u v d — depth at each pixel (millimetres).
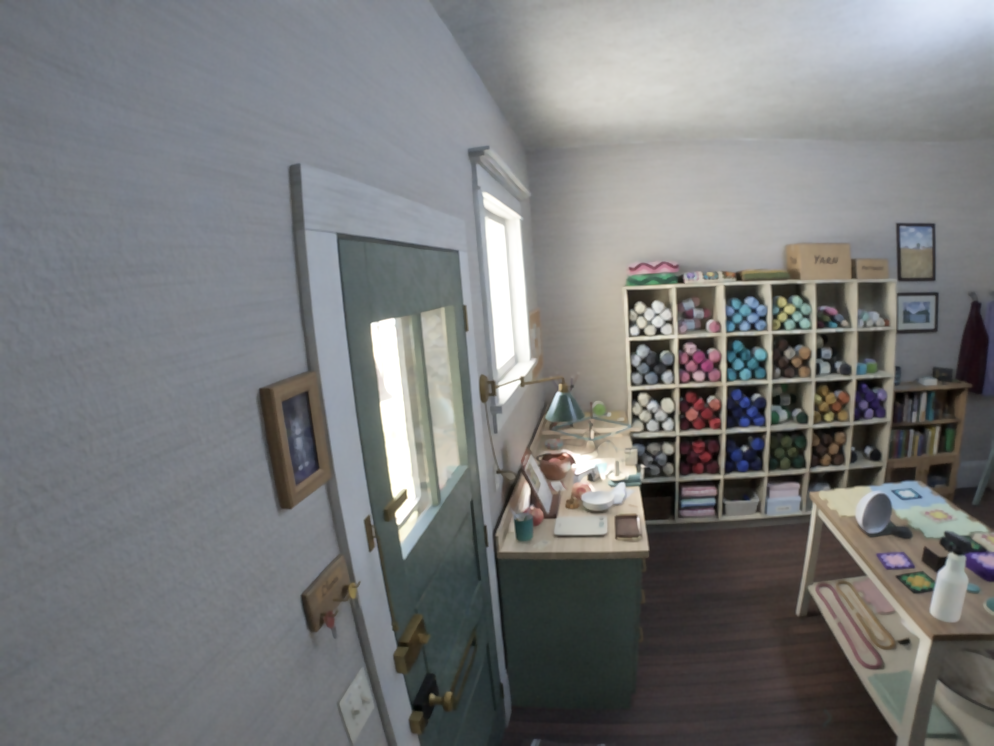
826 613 2251
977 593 1441
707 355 3656
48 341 374
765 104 2681
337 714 811
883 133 3073
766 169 3543
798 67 2074
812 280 3294
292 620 729
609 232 3863
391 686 1004
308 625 771
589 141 3647
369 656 944
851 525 2084
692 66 2173
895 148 3287
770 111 2809
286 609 718
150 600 465
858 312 3362
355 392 969
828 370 3469
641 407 3740
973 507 3290
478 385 1931
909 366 3581
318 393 828
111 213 442
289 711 676
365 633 933
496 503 2242
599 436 3434
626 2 1576
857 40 1738
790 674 2146
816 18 1589
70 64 380
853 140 3332
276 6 701
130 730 406
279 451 718
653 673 2366
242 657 599
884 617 2102
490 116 2509
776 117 2926
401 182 1284
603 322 4000
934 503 2083
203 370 592
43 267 367
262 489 697
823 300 3616
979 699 1572
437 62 1611
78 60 387
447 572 1468
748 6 1546
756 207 3616
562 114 2961
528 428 3268
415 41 1389
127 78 443
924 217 3340
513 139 3255
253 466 682
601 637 2092
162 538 499
